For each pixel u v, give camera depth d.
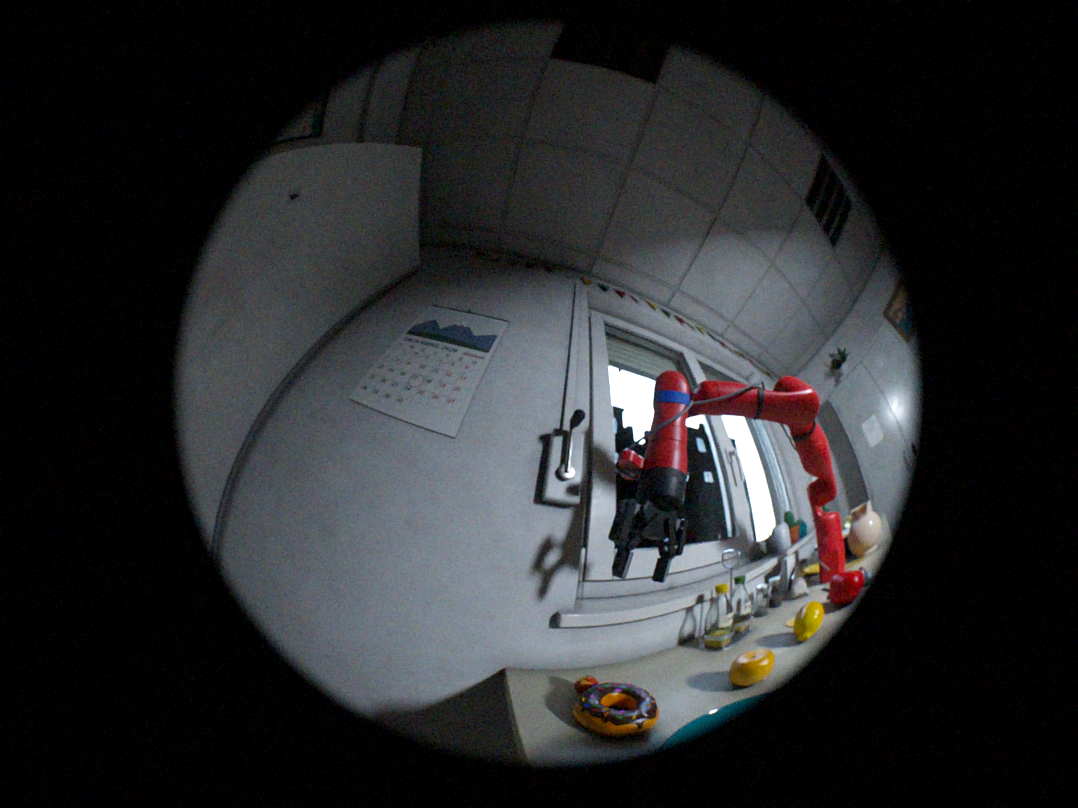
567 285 1.007
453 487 0.334
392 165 0.326
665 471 0.259
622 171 0.693
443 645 0.150
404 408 0.394
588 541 0.391
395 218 0.503
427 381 0.452
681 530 0.242
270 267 0.150
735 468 0.640
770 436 0.881
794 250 0.597
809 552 0.288
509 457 0.398
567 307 0.840
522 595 0.243
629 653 0.177
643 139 0.512
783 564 0.224
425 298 0.672
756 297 0.989
